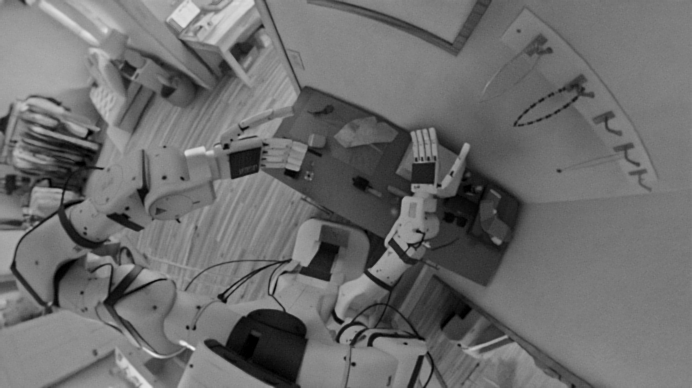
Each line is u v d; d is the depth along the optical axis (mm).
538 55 211
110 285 147
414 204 451
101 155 1807
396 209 814
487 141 596
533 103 309
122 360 741
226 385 106
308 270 660
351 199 821
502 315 601
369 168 834
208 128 1785
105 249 664
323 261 827
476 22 249
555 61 206
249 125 255
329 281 634
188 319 200
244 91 1828
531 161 520
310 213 1670
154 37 879
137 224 201
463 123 593
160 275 223
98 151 1821
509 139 512
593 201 393
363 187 758
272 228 1657
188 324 195
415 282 1570
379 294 493
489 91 407
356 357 224
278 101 1802
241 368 128
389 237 522
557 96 272
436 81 492
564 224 505
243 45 1769
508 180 721
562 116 299
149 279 204
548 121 345
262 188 1700
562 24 148
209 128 1785
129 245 779
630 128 151
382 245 1631
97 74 1139
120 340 951
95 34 647
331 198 822
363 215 812
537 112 351
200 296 247
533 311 468
